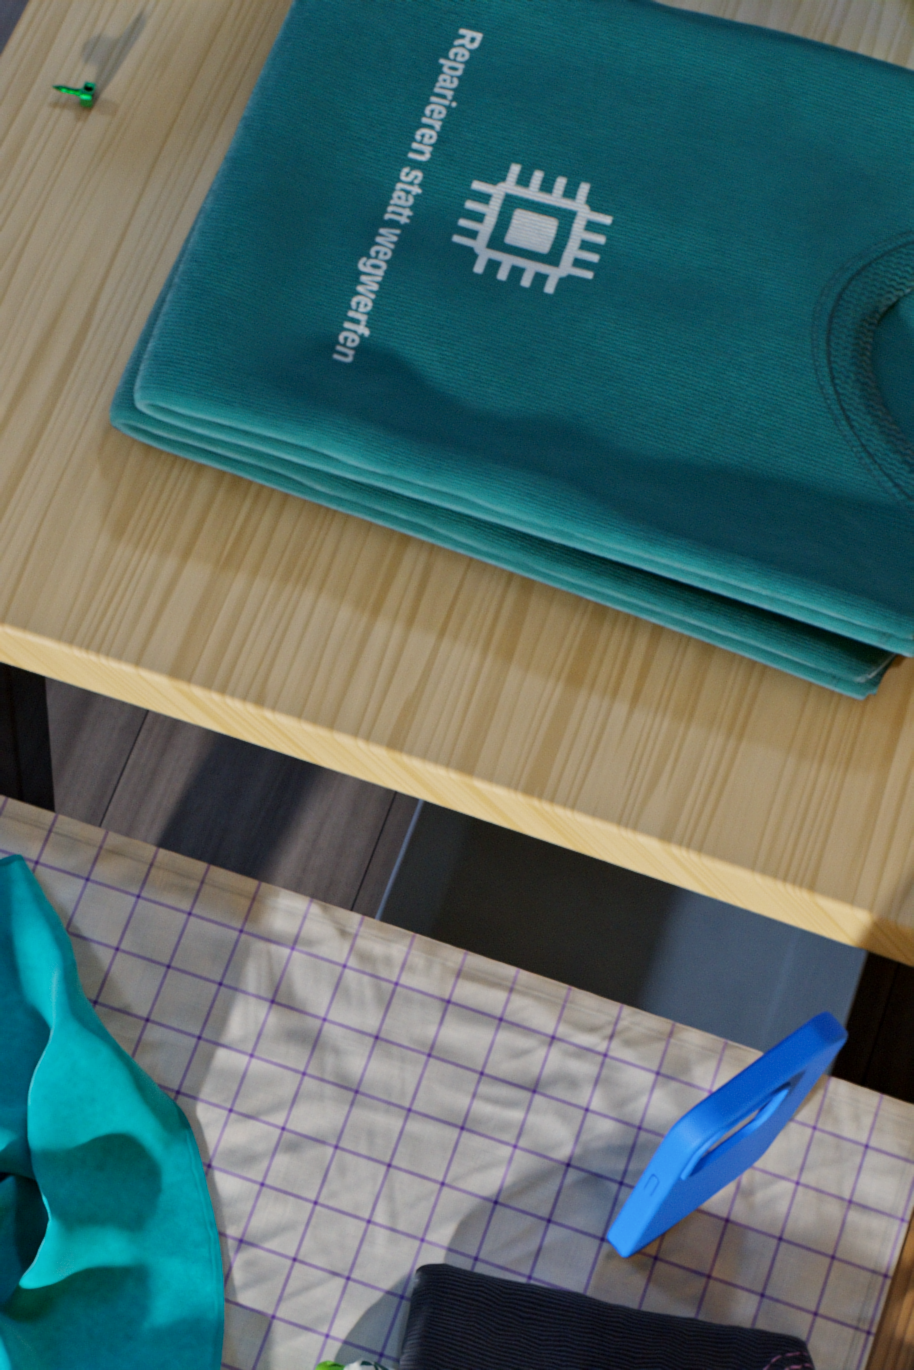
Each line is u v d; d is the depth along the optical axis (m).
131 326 1.070
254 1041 1.047
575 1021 1.050
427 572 1.038
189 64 1.108
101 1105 1.016
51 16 1.116
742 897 1.022
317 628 1.031
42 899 1.050
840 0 1.121
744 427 1.018
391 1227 1.026
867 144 1.058
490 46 1.067
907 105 1.059
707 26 1.065
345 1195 1.030
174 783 1.889
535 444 1.010
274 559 1.040
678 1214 1.003
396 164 1.054
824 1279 1.021
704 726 1.020
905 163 1.056
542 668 1.027
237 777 1.891
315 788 1.888
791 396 1.021
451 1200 1.029
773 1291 1.020
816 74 1.062
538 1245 1.024
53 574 1.038
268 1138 1.036
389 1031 1.048
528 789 1.013
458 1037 1.048
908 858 1.005
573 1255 1.023
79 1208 1.007
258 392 1.012
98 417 1.058
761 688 1.025
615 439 1.014
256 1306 1.018
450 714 1.021
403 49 1.067
